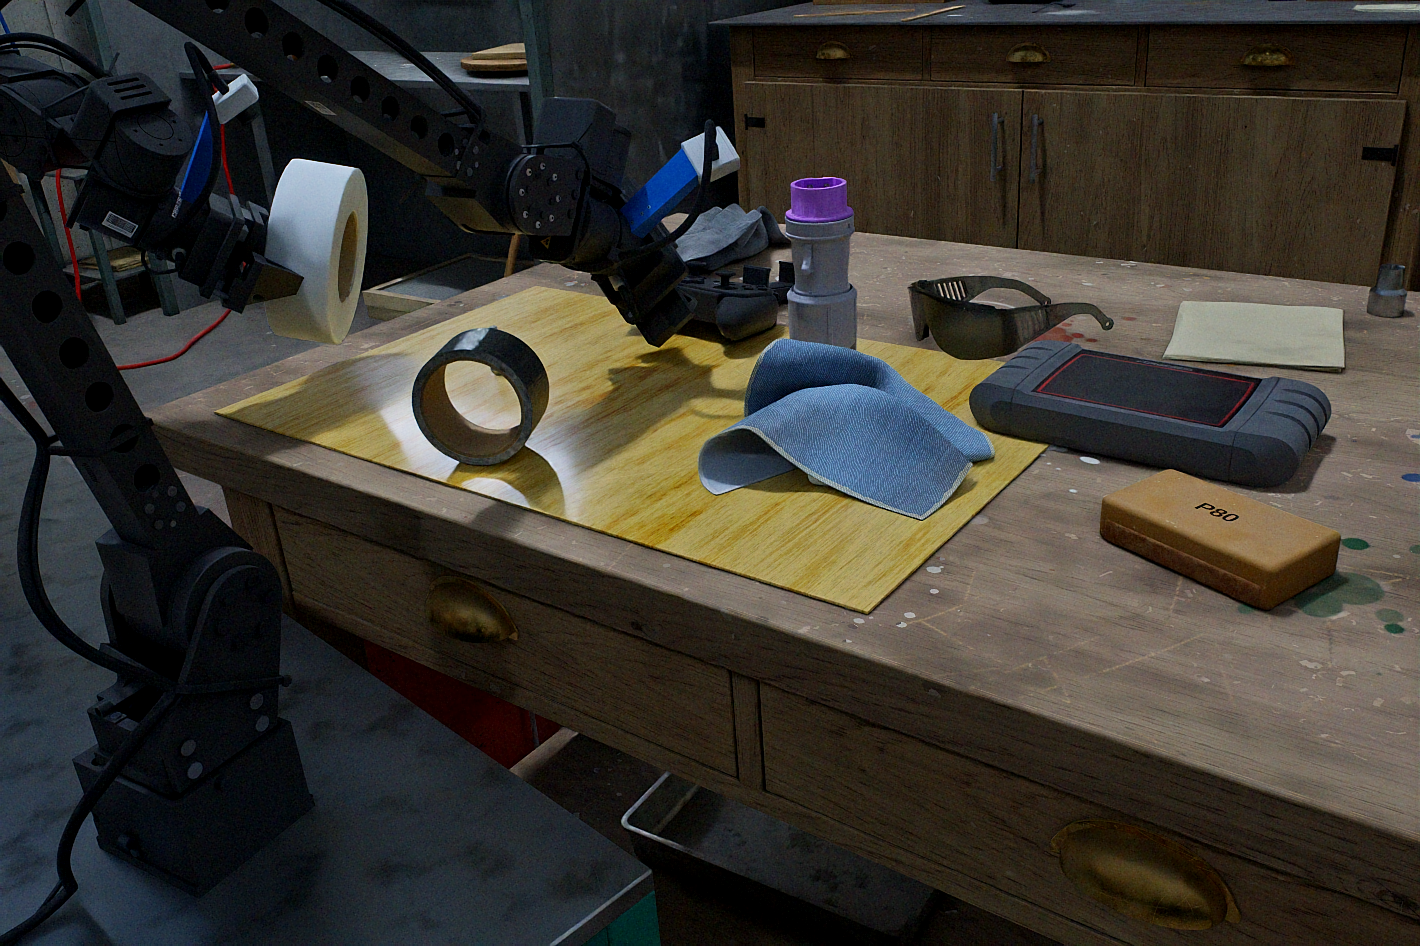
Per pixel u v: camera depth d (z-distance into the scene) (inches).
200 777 27.52
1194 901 25.16
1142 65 101.05
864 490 33.08
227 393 44.61
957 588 28.85
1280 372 39.54
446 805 30.24
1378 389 37.76
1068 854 26.78
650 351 45.24
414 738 32.81
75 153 37.63
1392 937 23.49
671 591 29.69
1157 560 29.07
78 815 25.49
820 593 28.84
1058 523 31.39
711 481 34.53
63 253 182.94
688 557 30.90
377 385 43.94
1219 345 41.67
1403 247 94.46
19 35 37.19
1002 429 36.17
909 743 29.18
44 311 24.87
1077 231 108.71
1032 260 52.95
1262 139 96.83
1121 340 43.23
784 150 123.84
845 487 33.26
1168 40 99.12
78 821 25.53
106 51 152.93
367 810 30.27
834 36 116.79
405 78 137.40
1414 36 88.90
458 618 37.23
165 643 27.87
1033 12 109.51
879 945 46.77
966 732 25.69
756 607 28.69
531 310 50.93
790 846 53.13
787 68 121.16
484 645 38.59
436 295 155.20
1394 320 43.17
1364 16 90.59
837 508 32.74
